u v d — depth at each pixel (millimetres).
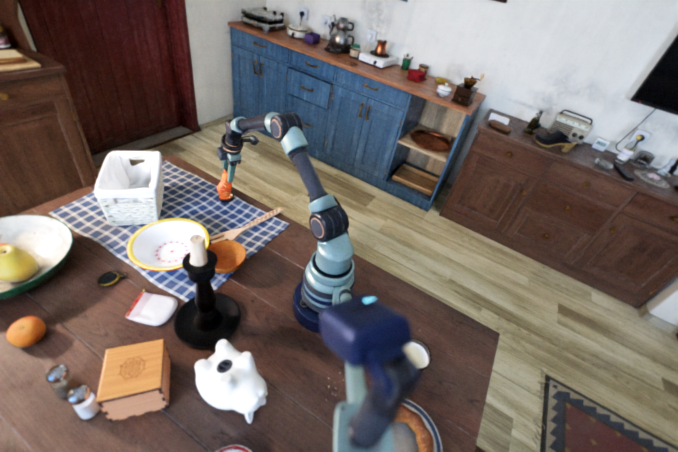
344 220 799
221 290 961
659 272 2161
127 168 1159
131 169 1159
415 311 1032
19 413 661
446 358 929
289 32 2772
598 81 2207
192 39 2623
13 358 732
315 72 2646
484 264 2404
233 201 1265
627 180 2007
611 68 2144
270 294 981
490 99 2575
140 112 2684
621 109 2220
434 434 755
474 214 2600
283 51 2696
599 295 2380
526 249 2536
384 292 1067
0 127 1546
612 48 2096
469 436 785
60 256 922
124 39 2348
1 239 926
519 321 2059
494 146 2282
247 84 3050
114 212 1031
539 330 2035
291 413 751
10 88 1509
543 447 1514
